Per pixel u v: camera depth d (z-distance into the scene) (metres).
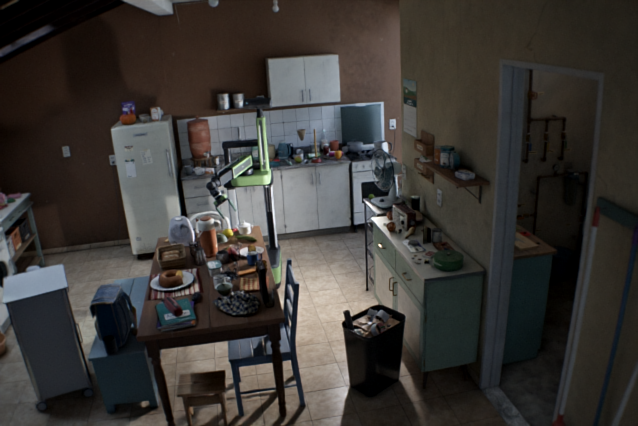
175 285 3.526
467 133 3.352
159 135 5.517
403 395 3.601
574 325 2.449
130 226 5.805
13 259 5.111
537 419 3.258
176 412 3.538
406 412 3.435
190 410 3.416
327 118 6.421
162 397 3.224
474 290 3.386
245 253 4.012
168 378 3.906
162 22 5.665
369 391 3.577
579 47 2.134
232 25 5.827
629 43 1.832
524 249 3.575
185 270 3.784
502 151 2.979
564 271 4.946
